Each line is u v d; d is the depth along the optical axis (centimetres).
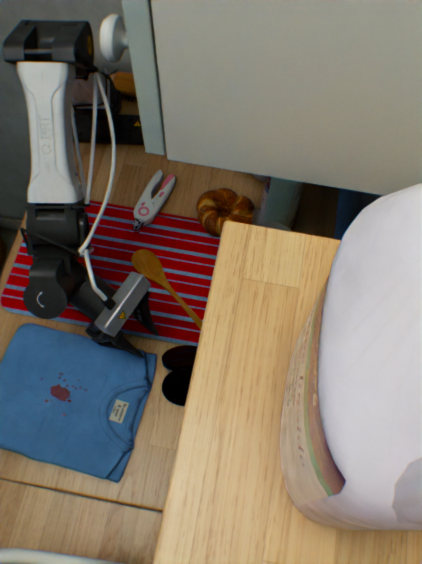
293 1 31.4
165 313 96.6
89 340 93.0
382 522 22.8
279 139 42.4
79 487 84.4
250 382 39.2
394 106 37.2
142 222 102.7
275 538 35.0
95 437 86.9
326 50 34.1
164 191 105.1
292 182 86.1
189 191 107.9
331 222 105.7
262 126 41.5
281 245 44.0
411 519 20.7
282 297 42.1
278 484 36.4
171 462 86.3
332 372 22.0
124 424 88.2
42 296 70.9
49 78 69.1
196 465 36.7
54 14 111.5
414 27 31.5
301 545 34.9
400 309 19.4
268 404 38.6
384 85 35.8
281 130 41.5
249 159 45.4
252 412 38.3
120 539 81.5
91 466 84.8
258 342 40.5
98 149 111.7
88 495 84.1
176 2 33.0
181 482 36.3
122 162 110.5
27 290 70.5
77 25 73.0
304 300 42.0
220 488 36.2
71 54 68.1
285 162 44.9
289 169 45.6
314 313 30.1
